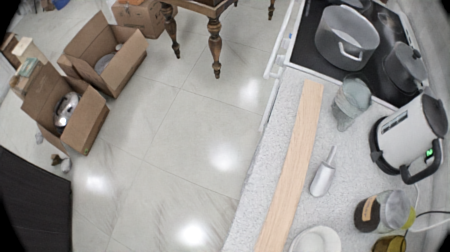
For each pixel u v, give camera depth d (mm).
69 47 1294
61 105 1267
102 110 1496
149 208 1298
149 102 1629
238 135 1523
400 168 442
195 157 1453
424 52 658
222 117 1579
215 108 1609
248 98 1647
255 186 488
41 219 841
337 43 563
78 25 2144
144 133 1520
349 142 533
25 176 776
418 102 356
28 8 2717
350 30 681
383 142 474
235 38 1919
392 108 581
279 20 2054
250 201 473
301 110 558
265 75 812
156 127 1541
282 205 457
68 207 1168
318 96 577
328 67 633
